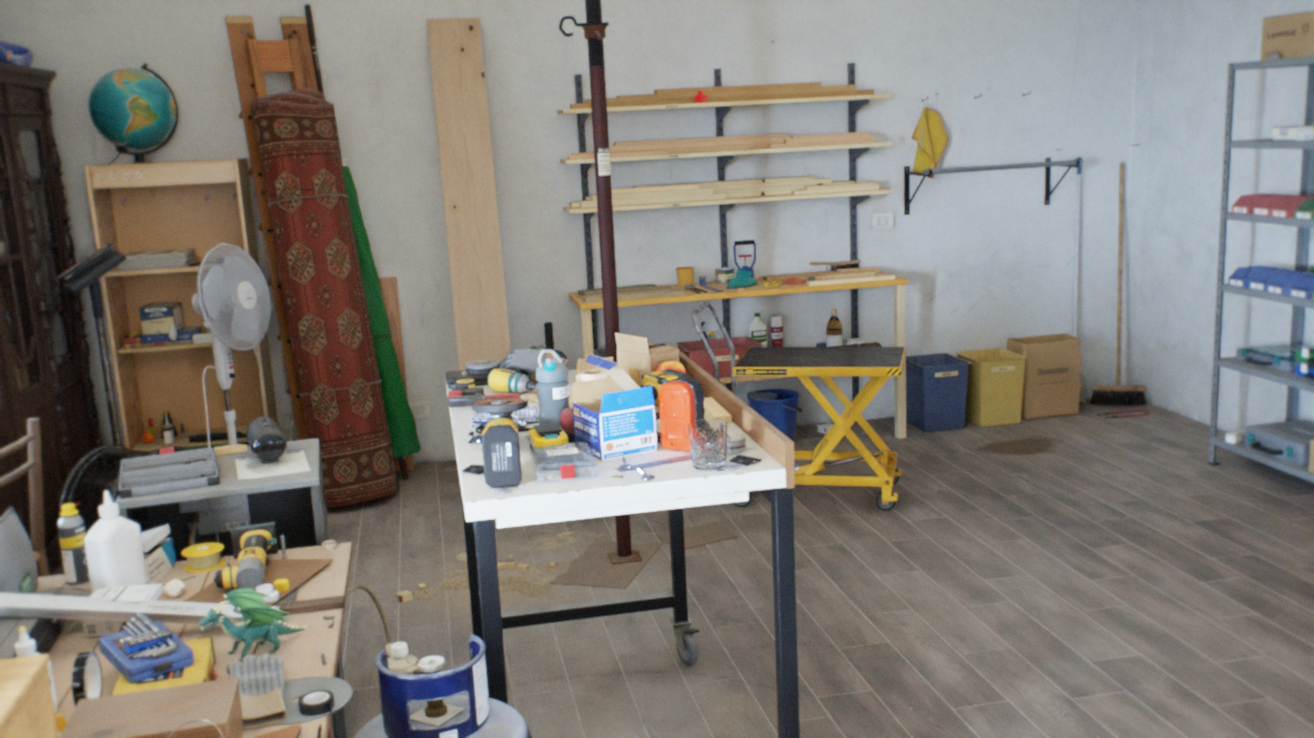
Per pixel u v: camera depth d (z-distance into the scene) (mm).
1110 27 6651
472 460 2731
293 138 5454
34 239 5120
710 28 6222
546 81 6111
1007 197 6724
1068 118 6703
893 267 6669
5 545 2622
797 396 6328
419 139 6044
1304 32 5028
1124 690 3571
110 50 5697
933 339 6800
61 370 5412
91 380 5781
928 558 4674
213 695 1992
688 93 6137
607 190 4508
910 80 6484
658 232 6373
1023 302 6865
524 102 6108
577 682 3780
